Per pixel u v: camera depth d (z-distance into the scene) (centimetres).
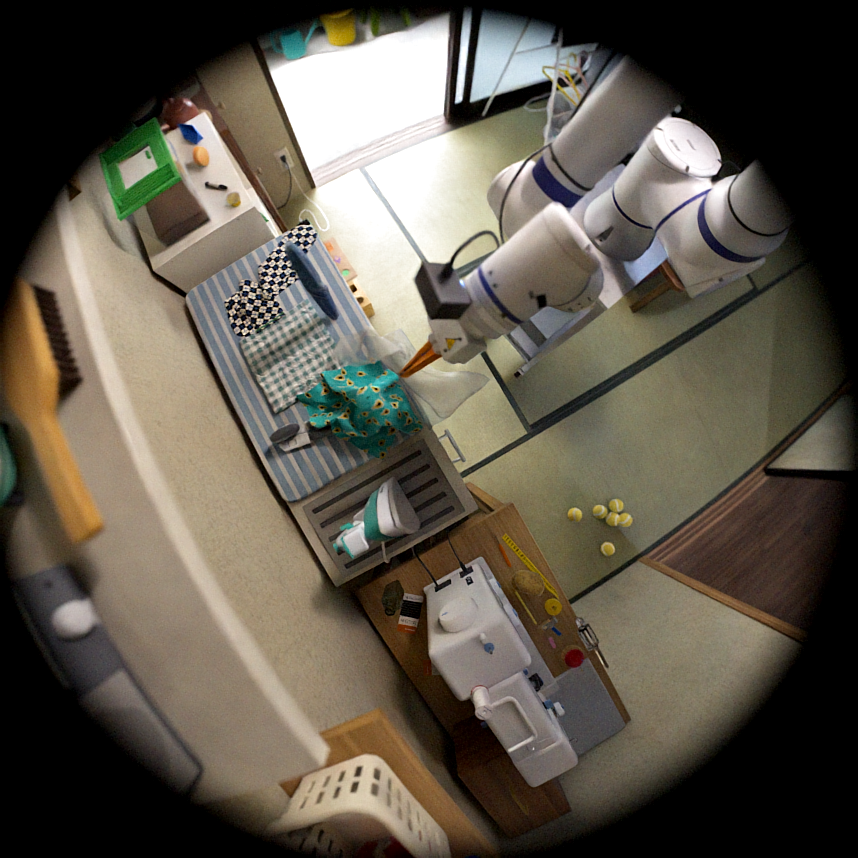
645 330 153.3
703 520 149.2
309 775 29.7
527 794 61.1
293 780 30.2
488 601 56.4
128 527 18.5
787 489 150.0
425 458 72.6
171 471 45.4
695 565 148.3
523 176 42.5
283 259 71.9
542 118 158.8
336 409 70.3
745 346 153.3
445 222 155.3
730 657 77.1
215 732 18.0
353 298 72.2
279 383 70.2
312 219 155.3
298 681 45.3
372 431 65.1
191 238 64.4
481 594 60.1
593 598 142.4
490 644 49.8
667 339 153.2
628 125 29.1
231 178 65.1
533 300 37.5
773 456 150.4
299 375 70.3
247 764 17.9
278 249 72.2
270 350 70.3
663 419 151.4
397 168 156.7
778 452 150.5
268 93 99.6
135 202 50.5
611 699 77.3
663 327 153.4
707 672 77.8
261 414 70.8
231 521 53.3
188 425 55.4
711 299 154.3
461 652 50.0
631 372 152.3
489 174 156.7
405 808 26.9
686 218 50.8
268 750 17.9
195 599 18.4
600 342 152.9
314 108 158.8
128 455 18.7
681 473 150.3
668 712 74.4
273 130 115.4
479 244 154.8
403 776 30.3
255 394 71.0
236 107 98.5
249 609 45.3
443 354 47.2
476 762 62.8
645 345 153.0
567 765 49.0
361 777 26.9
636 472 150.3
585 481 150.0
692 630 94.6
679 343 153.1
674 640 95.7
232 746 17.9
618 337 153.1
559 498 149.7
